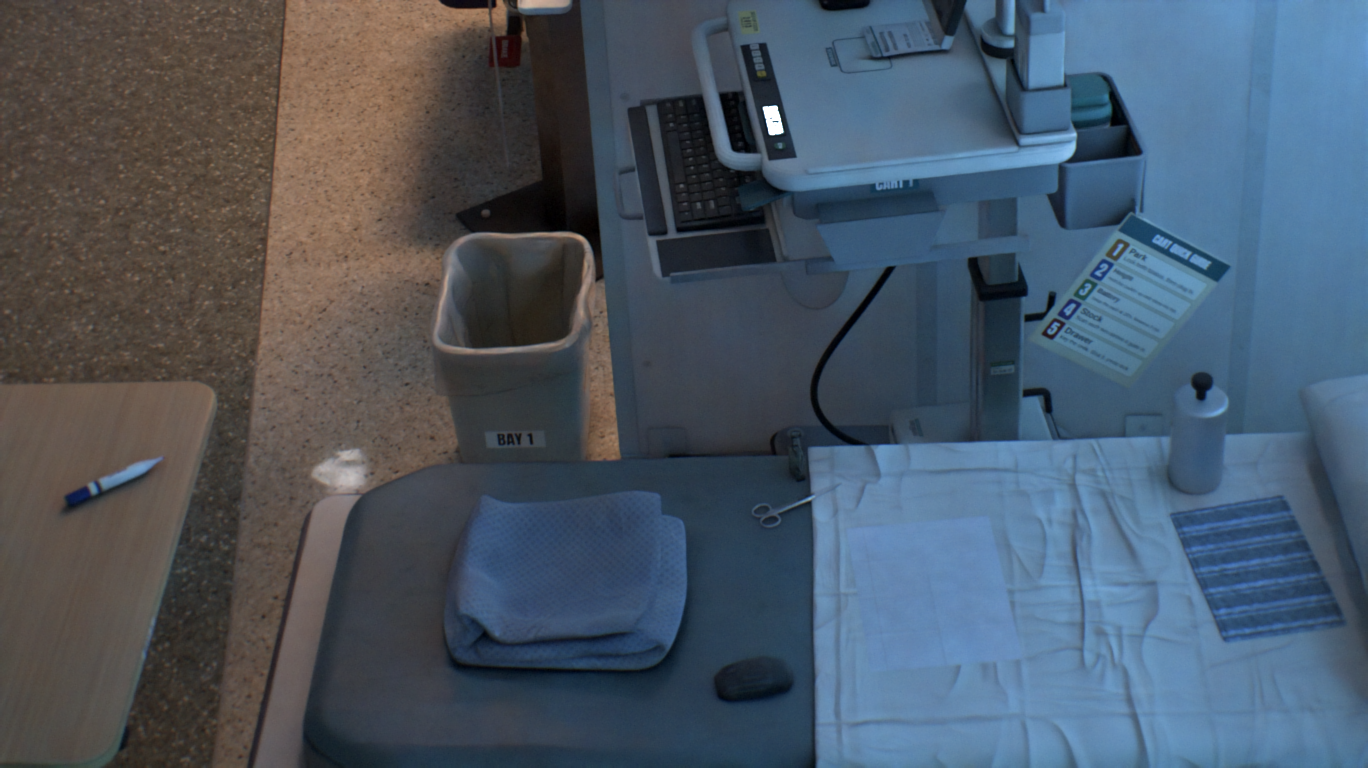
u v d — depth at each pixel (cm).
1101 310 405.1
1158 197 447.6
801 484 374.3
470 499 374.6
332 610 356.2
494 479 378.4
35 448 354.6
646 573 353.4
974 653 342.1
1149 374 468.4
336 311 528.8
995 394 424.7
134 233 557.0
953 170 371.8
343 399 503.3
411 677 343.1
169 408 361.3
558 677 342.1
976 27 400.2
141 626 322.6
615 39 432.2
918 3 410.0
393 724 335.6
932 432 440.3
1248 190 446.4
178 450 353.1
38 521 341.0
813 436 455.3
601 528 360.1
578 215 543.4
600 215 451.1
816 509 369.1
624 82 436.7
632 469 379.0
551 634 340.6
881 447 380.2
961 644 343.7
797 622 349.3
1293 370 467.4
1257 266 455.1
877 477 374.5
